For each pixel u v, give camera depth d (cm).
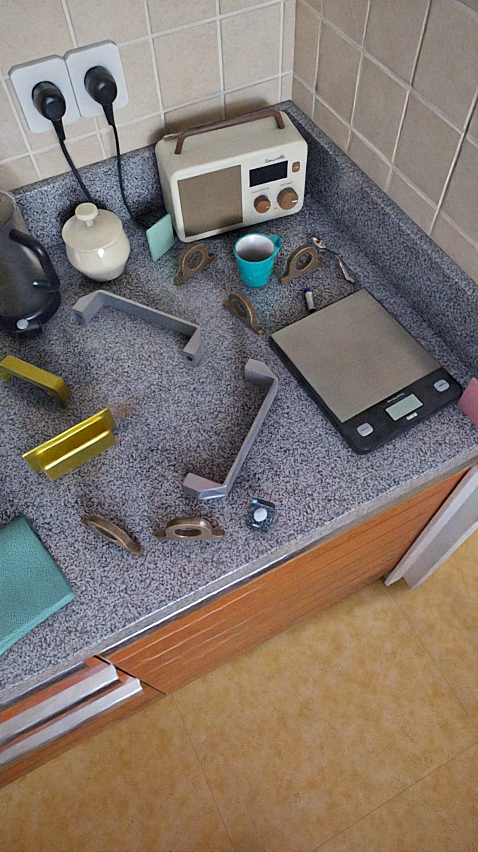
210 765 125.1
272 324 78.5
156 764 125.5
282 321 78.7
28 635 58.1
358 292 78.5
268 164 79.8
